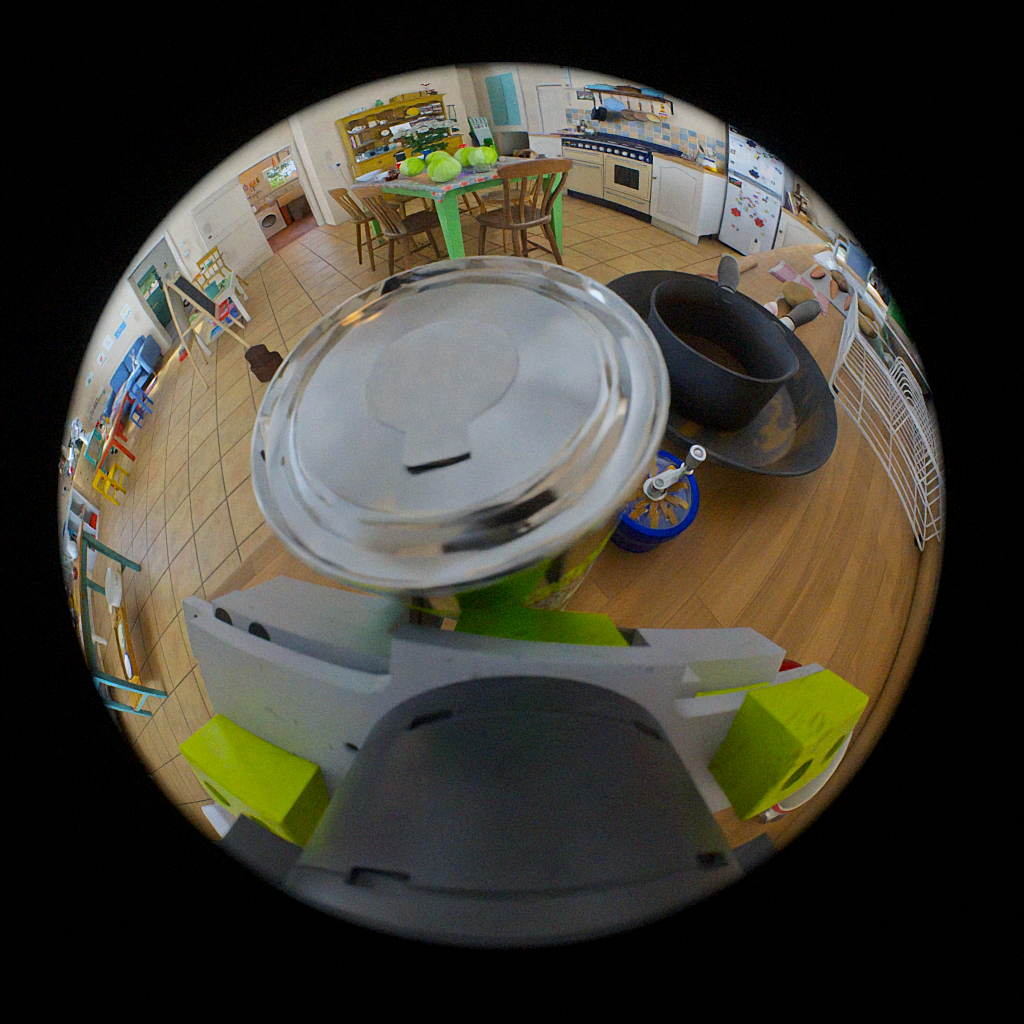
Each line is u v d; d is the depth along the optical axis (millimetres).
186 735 899
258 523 1345
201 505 1452
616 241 2027
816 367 235
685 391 246
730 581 218
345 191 1395
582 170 2113
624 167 1935
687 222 1844
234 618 56
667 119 1021
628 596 225
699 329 299
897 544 184
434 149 1327
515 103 2044
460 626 52
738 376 197
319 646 56
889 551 186
